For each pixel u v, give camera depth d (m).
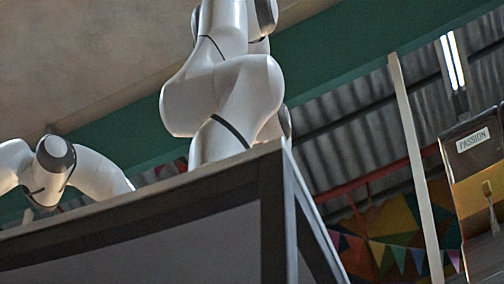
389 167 5.194
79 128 3.382
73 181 1.668
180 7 2.967
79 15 3.025
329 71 2.602
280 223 0.665
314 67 2.671
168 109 1.154
